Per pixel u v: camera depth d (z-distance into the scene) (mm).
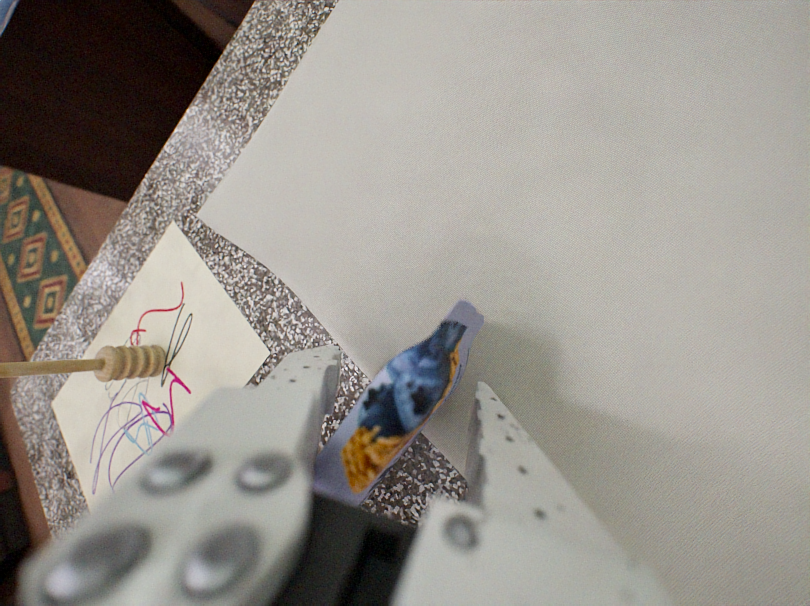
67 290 1965
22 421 231
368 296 135
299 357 94
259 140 171
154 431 176
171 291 185
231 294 167
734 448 87
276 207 161
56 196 2176
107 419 193
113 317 203
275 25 179
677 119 101
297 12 173
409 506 119
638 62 107
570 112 113
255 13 187
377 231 137
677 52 103
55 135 521
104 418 194
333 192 149
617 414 98
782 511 82
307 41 168
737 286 91
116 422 190
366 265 137
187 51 562
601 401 100
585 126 111
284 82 171
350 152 148
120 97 544
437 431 117
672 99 102
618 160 106
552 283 109
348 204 145
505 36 126
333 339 140
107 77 514
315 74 162
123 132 583
